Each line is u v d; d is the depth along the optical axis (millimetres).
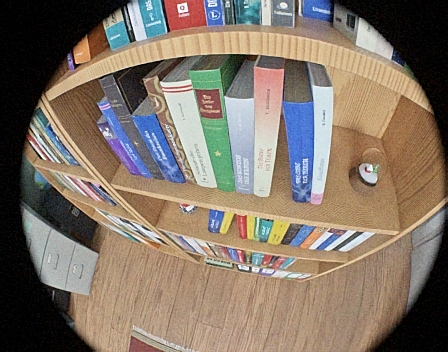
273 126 233
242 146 278
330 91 168
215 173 354
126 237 1437
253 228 563
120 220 848
